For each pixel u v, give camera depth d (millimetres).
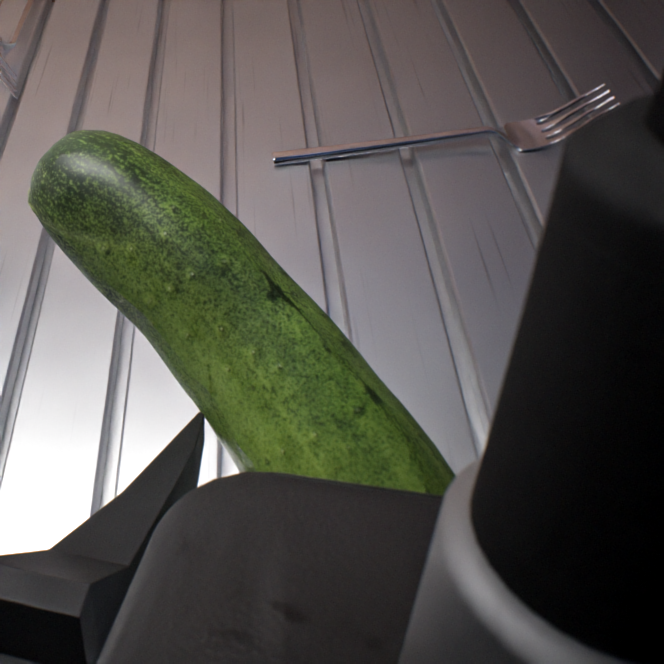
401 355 335
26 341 399
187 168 460
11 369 375
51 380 363
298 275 381
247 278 172
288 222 410
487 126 420
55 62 584
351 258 382
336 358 166
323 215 425
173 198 179
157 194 179
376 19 543
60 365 368
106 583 122
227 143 489
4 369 373
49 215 191
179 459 164
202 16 593
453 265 366
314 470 157
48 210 190
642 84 436
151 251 175
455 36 517
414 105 462
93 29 613
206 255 172
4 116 543
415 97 468
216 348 170
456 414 309
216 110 498
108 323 382
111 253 180
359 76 495
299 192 425
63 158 188
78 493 317
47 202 190
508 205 387
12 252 434
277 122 476
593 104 432
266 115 483
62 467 327
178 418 334
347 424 158
